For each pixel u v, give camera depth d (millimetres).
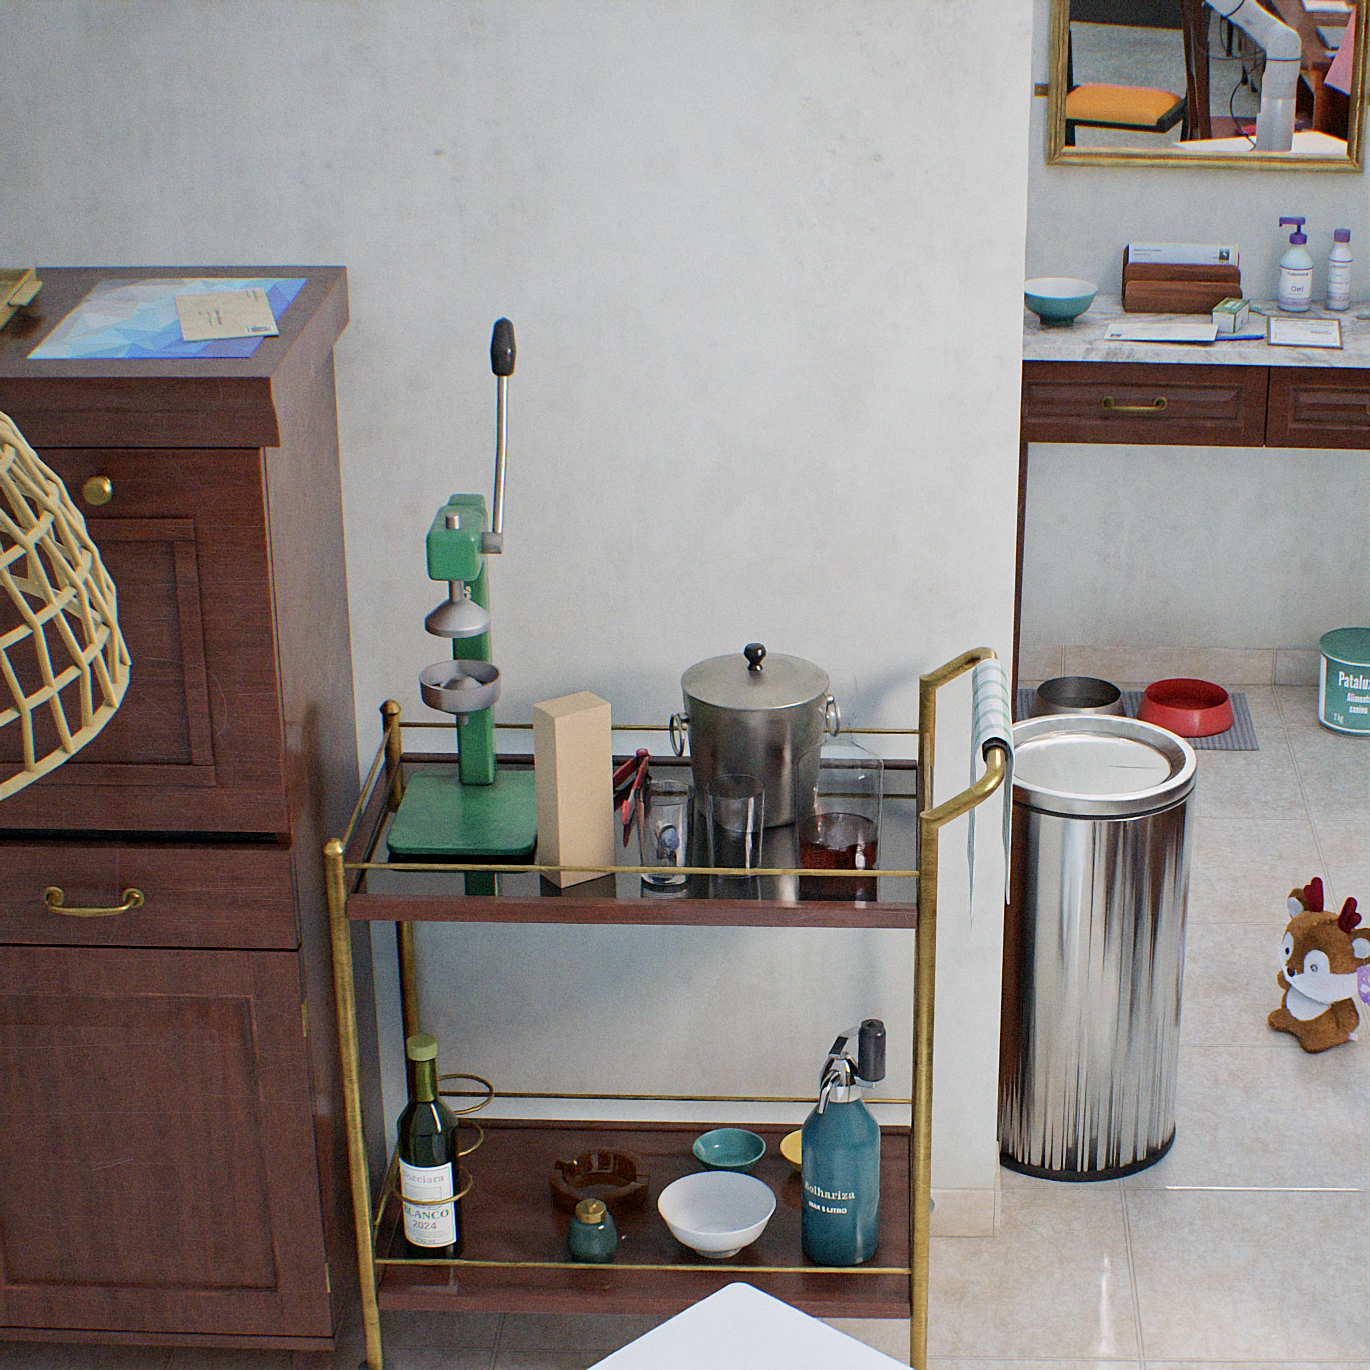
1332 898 5144
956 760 3855
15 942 3454
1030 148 5548
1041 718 4283
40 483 1325
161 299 3406
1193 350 5335
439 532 3418
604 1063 4048
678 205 3537
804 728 3569
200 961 3466
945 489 3695
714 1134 3949
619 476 3686
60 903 3430
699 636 3779
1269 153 5540
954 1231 4157
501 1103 4075
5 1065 3529
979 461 3679
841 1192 3677
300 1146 3576
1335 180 5574
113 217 3536
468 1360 3868
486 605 3570
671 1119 4087
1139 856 4087
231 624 3282
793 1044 4036
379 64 3459
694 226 3549
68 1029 3506
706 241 3557
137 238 3548
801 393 3640
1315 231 5618
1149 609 5952
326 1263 3647
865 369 3627
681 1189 3785
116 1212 3619
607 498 3698
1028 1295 4033
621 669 3798
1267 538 5888
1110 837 4060
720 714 3539
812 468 3682
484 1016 4016
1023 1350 3916
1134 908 4120
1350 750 5723
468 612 3462
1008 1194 4264
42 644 1262
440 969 3985
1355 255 5638
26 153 3500
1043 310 5409
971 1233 4159
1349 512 5864
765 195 3533
